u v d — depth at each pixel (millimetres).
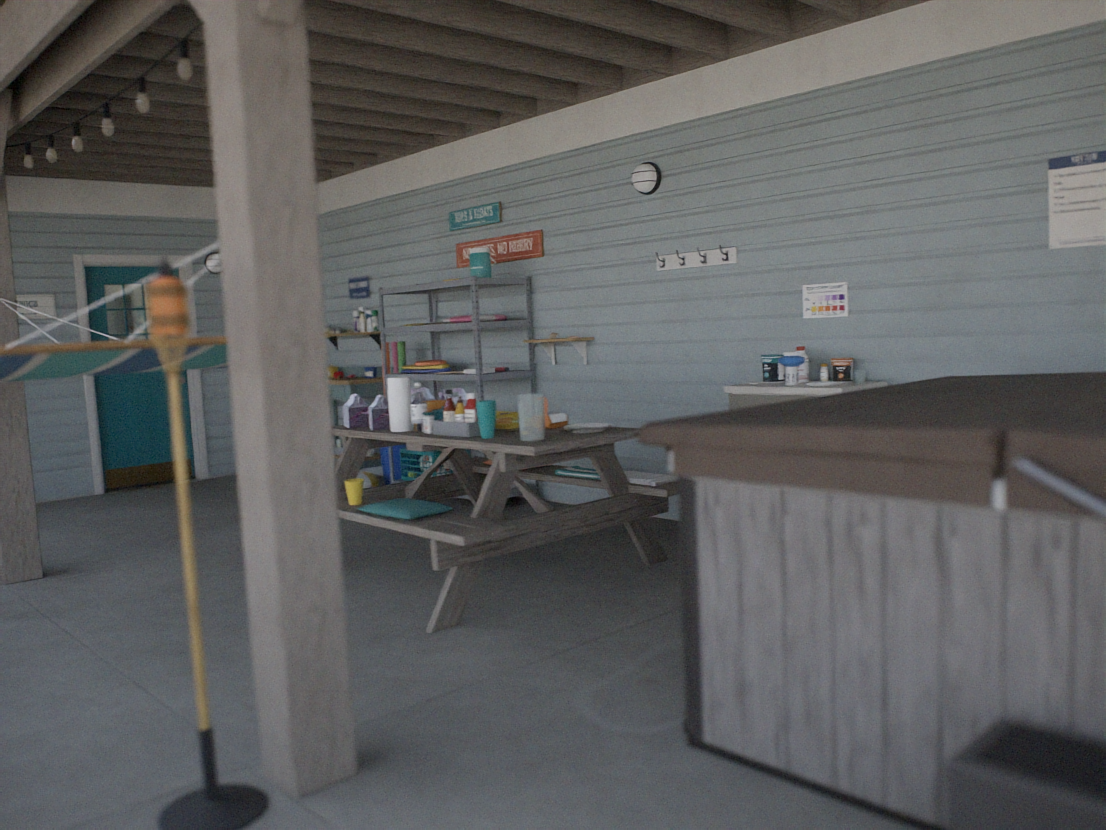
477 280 6329
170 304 2304
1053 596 1920
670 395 5820
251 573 2579
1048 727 1951
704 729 2665
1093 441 1810
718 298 5482
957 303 4454
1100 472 1802
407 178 7630
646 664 3421
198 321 8636
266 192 2404
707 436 2515
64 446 7883
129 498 7797
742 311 5360
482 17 4528
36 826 2420
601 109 5977
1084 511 1829
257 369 2424
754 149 5190
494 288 6983
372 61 5045
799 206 5018
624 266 5999
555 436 4271
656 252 5679
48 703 3285
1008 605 1992
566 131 6229
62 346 2805
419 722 2999
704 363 5604
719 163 5394
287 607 2486
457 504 6827
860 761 2298
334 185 8487
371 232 8181
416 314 7765
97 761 2801
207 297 8685
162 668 3607
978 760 1769
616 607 4137
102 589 4847
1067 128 4006
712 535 2576
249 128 2365
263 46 2381
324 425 2543
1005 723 1922
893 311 4688
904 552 2160
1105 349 3978
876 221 4701
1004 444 1940
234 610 4362
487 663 3511
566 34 4909
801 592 2379
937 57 4361
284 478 2468
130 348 2958
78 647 3904
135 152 6922
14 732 3039
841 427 2228
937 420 2195
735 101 5222
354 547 5575
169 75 5099
